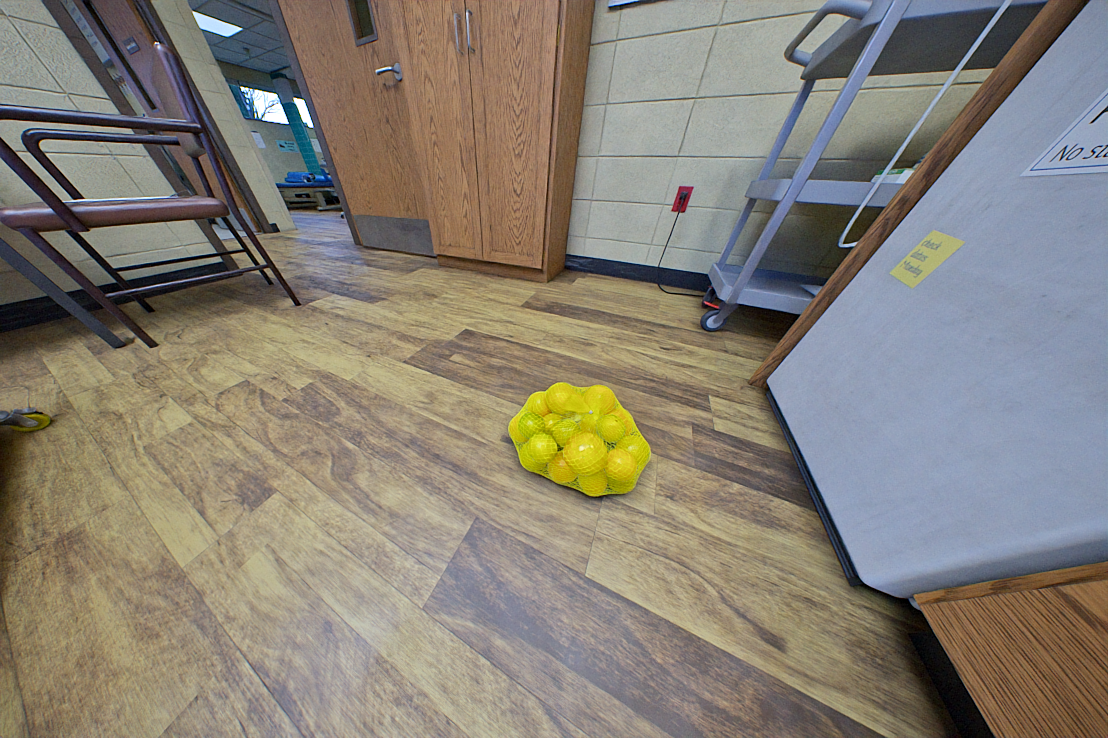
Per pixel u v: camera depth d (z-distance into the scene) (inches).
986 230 12.79
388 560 15.87
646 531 17.45
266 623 13.30
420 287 55.73
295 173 206.55
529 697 11.54
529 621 13.71
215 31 141.37
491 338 38.27
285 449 22.24
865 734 10.58
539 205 48.09
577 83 42.38
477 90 41.50
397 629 13.33
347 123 63.71
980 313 12.14
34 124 36.53
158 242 50.27
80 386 28.45
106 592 14.02
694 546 16.68
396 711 11.13
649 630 13.42
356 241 91.55
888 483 13.88
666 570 15.62
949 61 24.65
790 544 16.71
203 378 29.97
